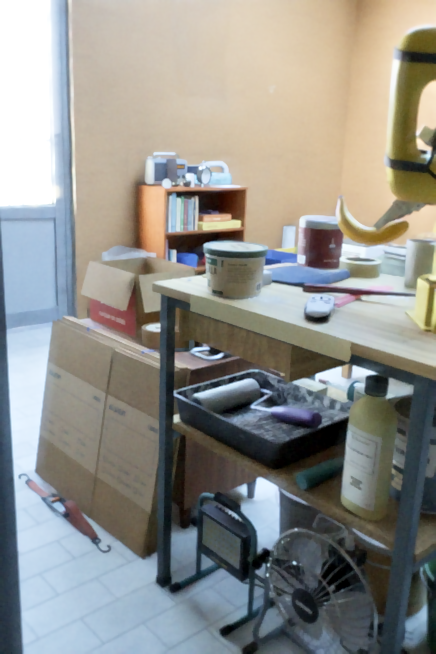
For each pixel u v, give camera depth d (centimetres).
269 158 457.2
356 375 309.6
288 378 116.6
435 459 108.6
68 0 338.0
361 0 477.4
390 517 110.8
